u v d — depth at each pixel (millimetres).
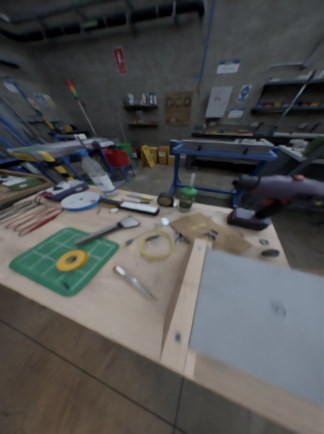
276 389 143
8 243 302
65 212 402
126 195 493
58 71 2273
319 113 1821
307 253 1096
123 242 308
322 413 131
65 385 544
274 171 1197
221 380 147
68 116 2993
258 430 470
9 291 833
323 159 850
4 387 538
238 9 1325
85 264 258
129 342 171
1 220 367
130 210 402
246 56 1568
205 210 419
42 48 2053
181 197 349
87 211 407
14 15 1724
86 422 479
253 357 101
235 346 106
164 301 210
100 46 1848
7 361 595
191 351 103
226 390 142
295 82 1541
